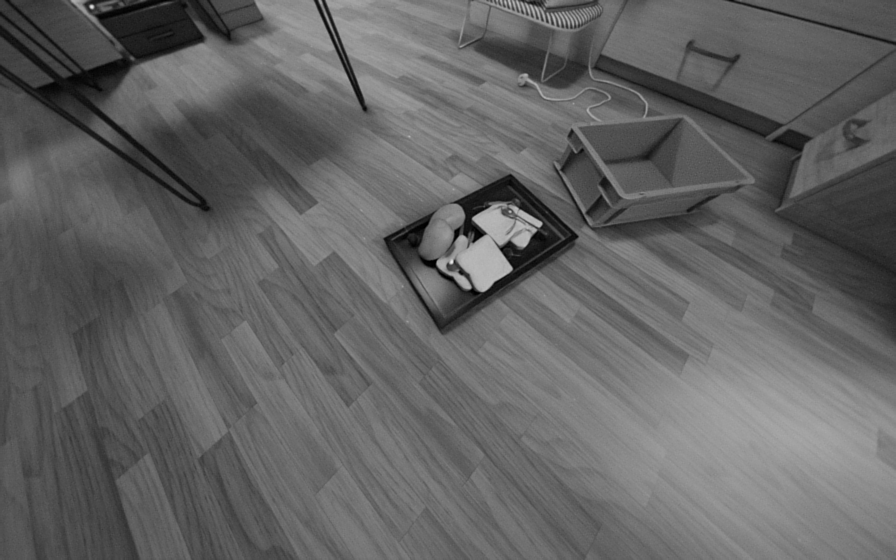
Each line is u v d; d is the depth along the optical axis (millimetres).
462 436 368
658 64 756
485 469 349
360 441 365
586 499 332
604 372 408
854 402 382
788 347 424
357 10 1173
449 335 438
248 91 825
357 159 651
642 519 321
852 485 333
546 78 840
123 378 403
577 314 455
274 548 309
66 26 775
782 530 313
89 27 807
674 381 400
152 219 564
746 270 497
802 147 674
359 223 552
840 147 512
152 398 389
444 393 396
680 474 343
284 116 750
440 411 384
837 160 493
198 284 485
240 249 523
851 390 390
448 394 395
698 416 376
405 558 305
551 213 527
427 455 357
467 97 791
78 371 408
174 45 1008
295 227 548
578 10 679
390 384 402
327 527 319
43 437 362
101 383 399
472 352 425
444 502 332
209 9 995
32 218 570
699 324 444
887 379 398
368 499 333
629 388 396
